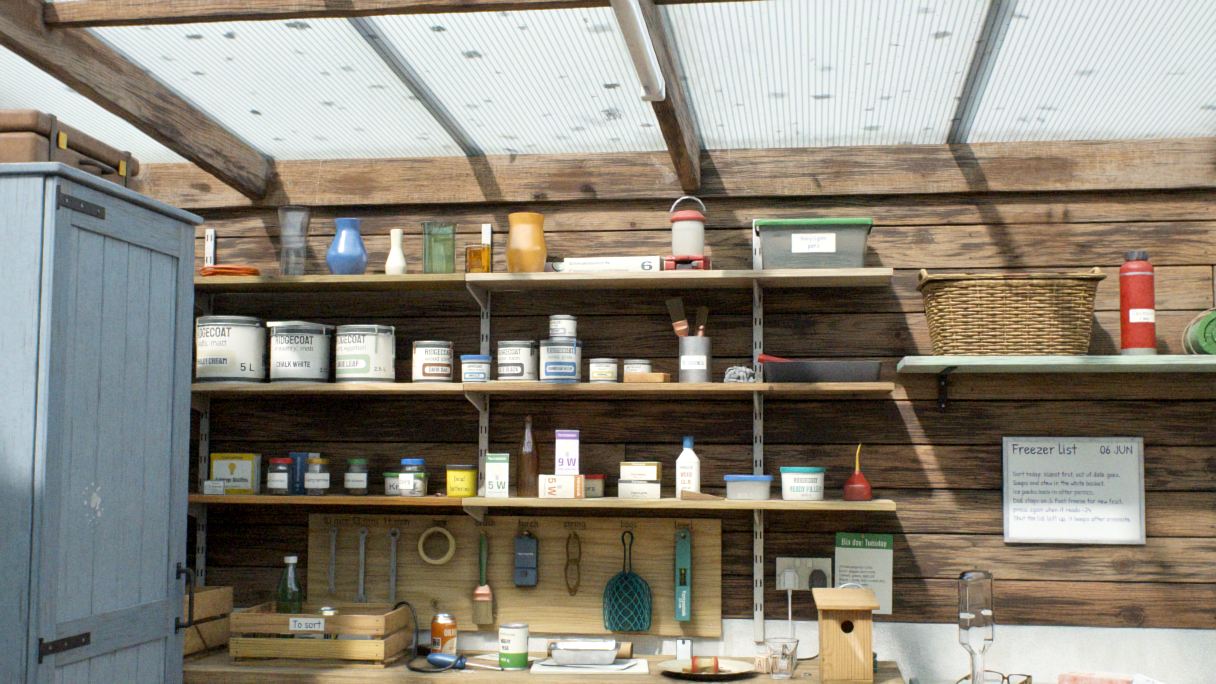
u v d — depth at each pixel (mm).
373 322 4000
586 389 3643
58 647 2854
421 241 3999
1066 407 3710
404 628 3779
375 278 3748
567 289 3903
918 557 3733
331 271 3851
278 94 3477
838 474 3780
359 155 4016
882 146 3804
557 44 3100
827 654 3303
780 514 3794
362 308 4008
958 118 3588
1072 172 3726
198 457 4042
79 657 2941
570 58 3188
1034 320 3449
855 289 3813
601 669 3465
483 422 3917
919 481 3748
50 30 2906
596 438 3881
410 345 3979
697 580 3794
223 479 3902
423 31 3034
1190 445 3715
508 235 3816
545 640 3858
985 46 3073
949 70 3230
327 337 3865
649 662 3642
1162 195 3719
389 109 3585
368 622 3523
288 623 3544
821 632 3338
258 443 4021
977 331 3467
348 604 3817
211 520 4021
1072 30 2971
